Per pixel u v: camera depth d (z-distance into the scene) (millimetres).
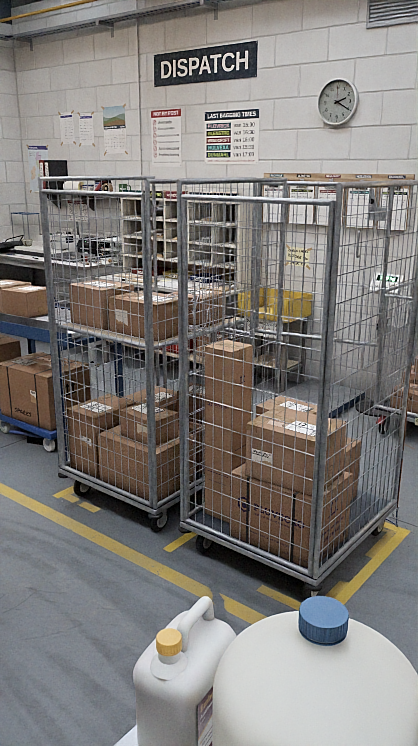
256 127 5098
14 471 3825
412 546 3081
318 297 5115
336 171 4768
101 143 6208
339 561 2671
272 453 2524
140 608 2641
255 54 4950
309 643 852
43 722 2097
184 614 1210
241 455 2629
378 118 4480
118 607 2646
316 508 2451
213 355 2595
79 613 2610
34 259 6095
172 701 1055
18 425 4162
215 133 5355
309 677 830
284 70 4837
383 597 2714
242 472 2738
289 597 2711
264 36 4878
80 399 4187
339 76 4584
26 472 3813
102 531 3198
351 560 2970
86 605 2658
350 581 2818
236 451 2847
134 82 5778
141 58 5659
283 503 2597
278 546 2670
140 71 5701
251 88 5048
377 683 839
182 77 5427
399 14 4227
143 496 3138
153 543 3098
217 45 5148
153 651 1114
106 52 5896
